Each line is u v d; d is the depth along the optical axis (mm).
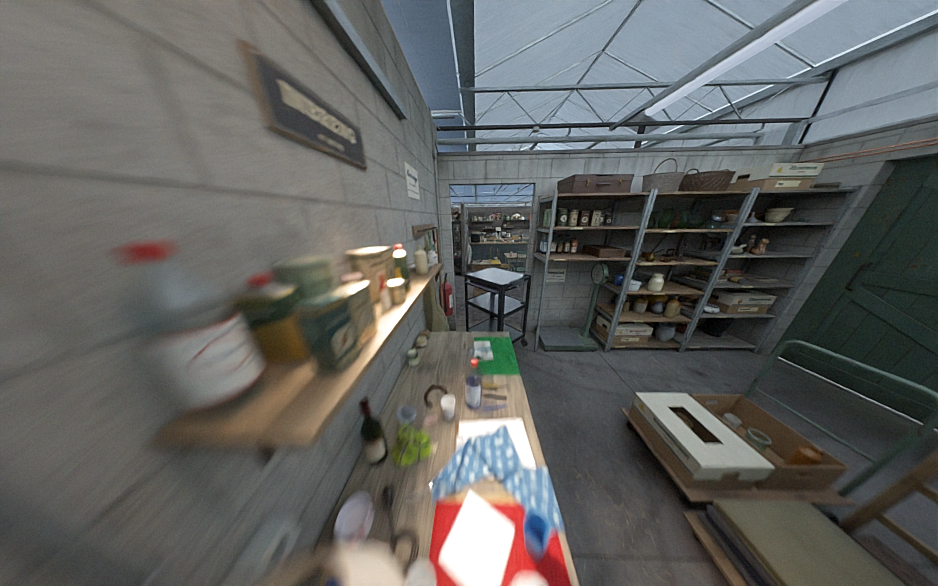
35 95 211
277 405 326
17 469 202
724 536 992
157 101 291
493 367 1236
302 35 536
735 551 954
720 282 2408
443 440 834
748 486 1181
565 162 2339
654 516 1212
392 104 1074
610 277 2745
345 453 706
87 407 238
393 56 1125
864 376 1976
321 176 600
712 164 2316
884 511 971
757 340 2592
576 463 1477
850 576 804
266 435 281
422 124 1727
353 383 376
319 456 589
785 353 2472
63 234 225
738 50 1179
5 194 197
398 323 592
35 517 201
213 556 352
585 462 1482
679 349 2636
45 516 205
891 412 1841
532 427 882
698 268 2554
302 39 536
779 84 2187
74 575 231
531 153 2309
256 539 411
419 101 1641
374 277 692
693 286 2616
